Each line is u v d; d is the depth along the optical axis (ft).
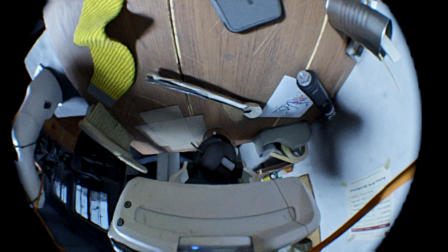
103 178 5.205
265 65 0.548
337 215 0.608
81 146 6.065
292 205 0.243
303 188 0.282
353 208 0.412
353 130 0.667
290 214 0.223
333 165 0.929
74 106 0.667
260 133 1.117
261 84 0.655
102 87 0.443
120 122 0.726
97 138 0.517
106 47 0.293
